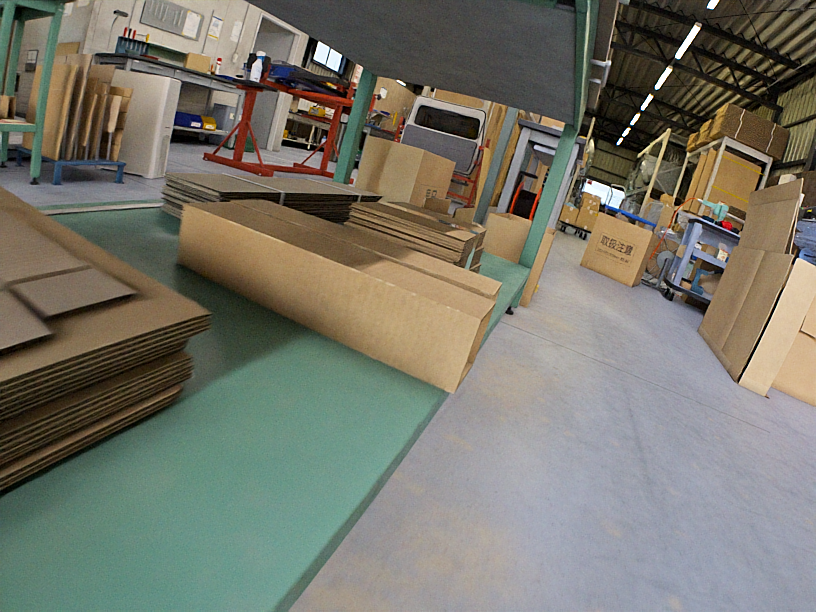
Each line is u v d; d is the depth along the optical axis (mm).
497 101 1257
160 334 259
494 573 443
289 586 198
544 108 1132
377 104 8555
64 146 1424
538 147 2181
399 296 453
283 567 208
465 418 758
